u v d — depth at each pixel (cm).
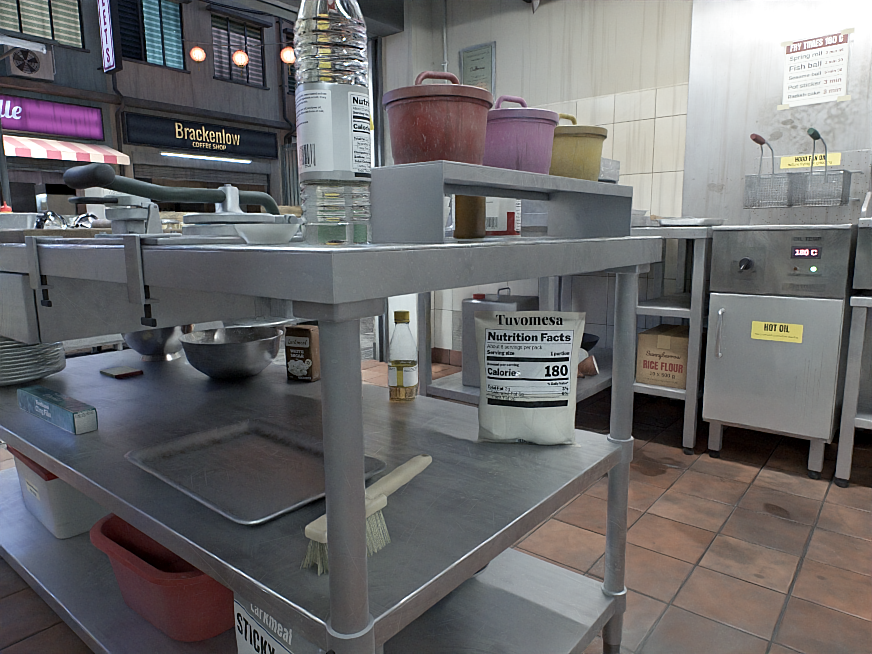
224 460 104.2
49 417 125.2
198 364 158.1
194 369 175.1
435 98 65.5
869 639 123.3
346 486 55.4
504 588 118.5
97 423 121.3
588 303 316.0
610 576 115.4
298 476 97.0
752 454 225.2
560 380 107.8
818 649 120.6
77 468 101.5
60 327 100.2
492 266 65.5
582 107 304.1
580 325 106.8
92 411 120.3
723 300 208.8
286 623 64.9
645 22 279.4
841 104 236.0
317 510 85.2
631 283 105.9
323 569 70.3
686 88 272.0
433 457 104.8
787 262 195.0
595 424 261.7
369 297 51.2
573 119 98.1
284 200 905.8
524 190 103.9
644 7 278.8
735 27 255.6
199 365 158.1
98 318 104.7
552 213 110.6
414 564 71.1
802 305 193.9
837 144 238.5
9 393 150.4
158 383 159.0
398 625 63.8
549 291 197.0
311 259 49.2
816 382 194.2
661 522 173.6
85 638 108.0
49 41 611.9
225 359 156.0
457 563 71.6
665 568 150.0
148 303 68.9
